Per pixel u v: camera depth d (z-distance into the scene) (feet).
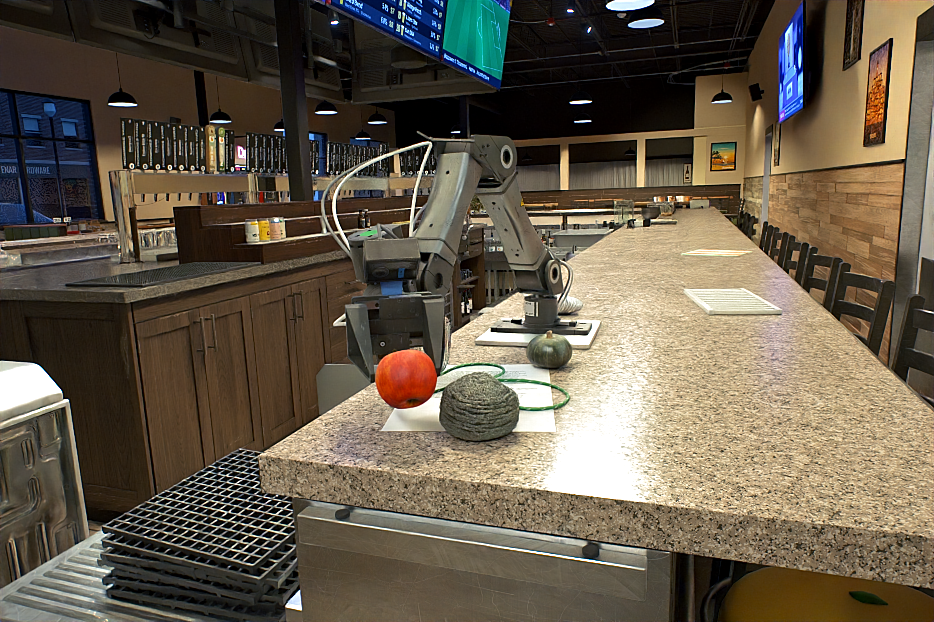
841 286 7.254
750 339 3.809
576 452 2.269
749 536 1.812
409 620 2.254
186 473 9.057
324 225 12.756
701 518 1.848
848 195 17.641
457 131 55.423
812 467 2.085
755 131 44.016
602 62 50.105
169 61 15.477
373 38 23.045
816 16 23.180
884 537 1.696
